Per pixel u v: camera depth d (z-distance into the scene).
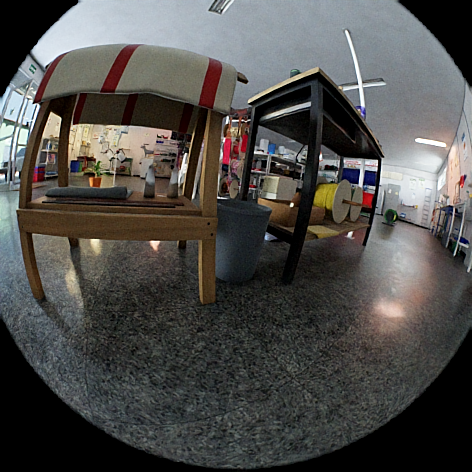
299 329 0.345
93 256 0.471
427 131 1.857
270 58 2.187
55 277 0.255
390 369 0.111
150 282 0.456
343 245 1.122
